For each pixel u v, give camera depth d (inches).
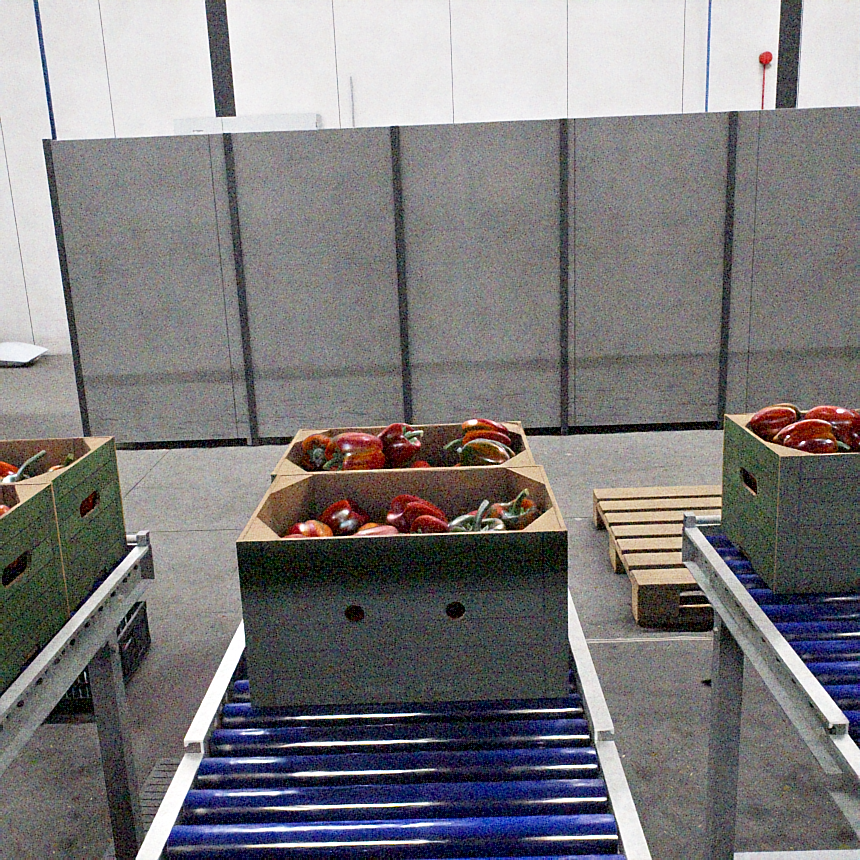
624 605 135.04
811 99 324.52
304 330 214.99
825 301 211.90
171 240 210.08
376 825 38.38
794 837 87.90
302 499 56.41
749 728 104.88
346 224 208.73
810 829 88.85
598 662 120.00
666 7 317.47
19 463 69.58
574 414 219.38
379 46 321.72
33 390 292.29
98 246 210.62
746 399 217.97
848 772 43.83
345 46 321.84
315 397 219.05
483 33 320.26
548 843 37.66
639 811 92.29
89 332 215.69
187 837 38.27
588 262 210.27
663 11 317.80
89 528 63.92
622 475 190.63
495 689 47.57
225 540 165.39
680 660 119.65
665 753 101.10
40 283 344.07
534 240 209.16
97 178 206.79
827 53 320.63
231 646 54.01
